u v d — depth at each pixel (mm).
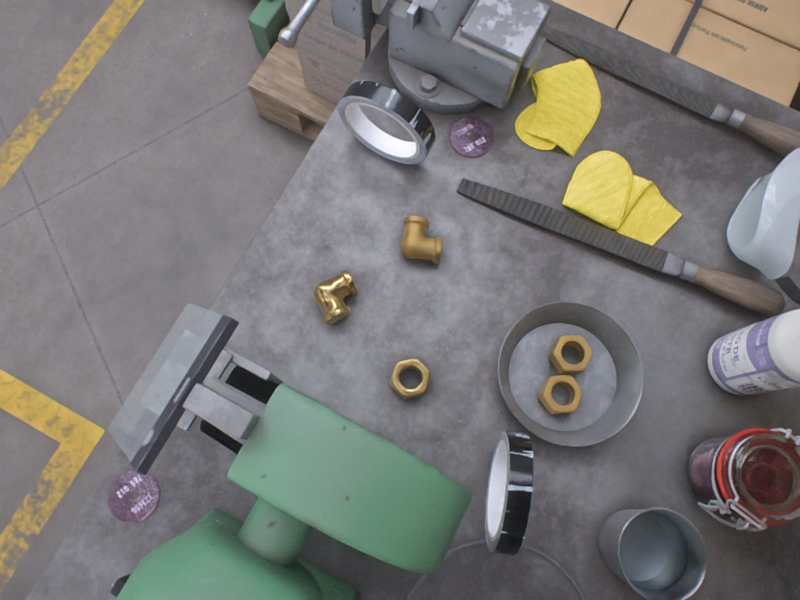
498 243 702
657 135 737
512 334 649
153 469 637
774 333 554
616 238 691
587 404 655
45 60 1755
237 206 1652
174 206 1650
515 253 699
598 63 752
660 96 750
